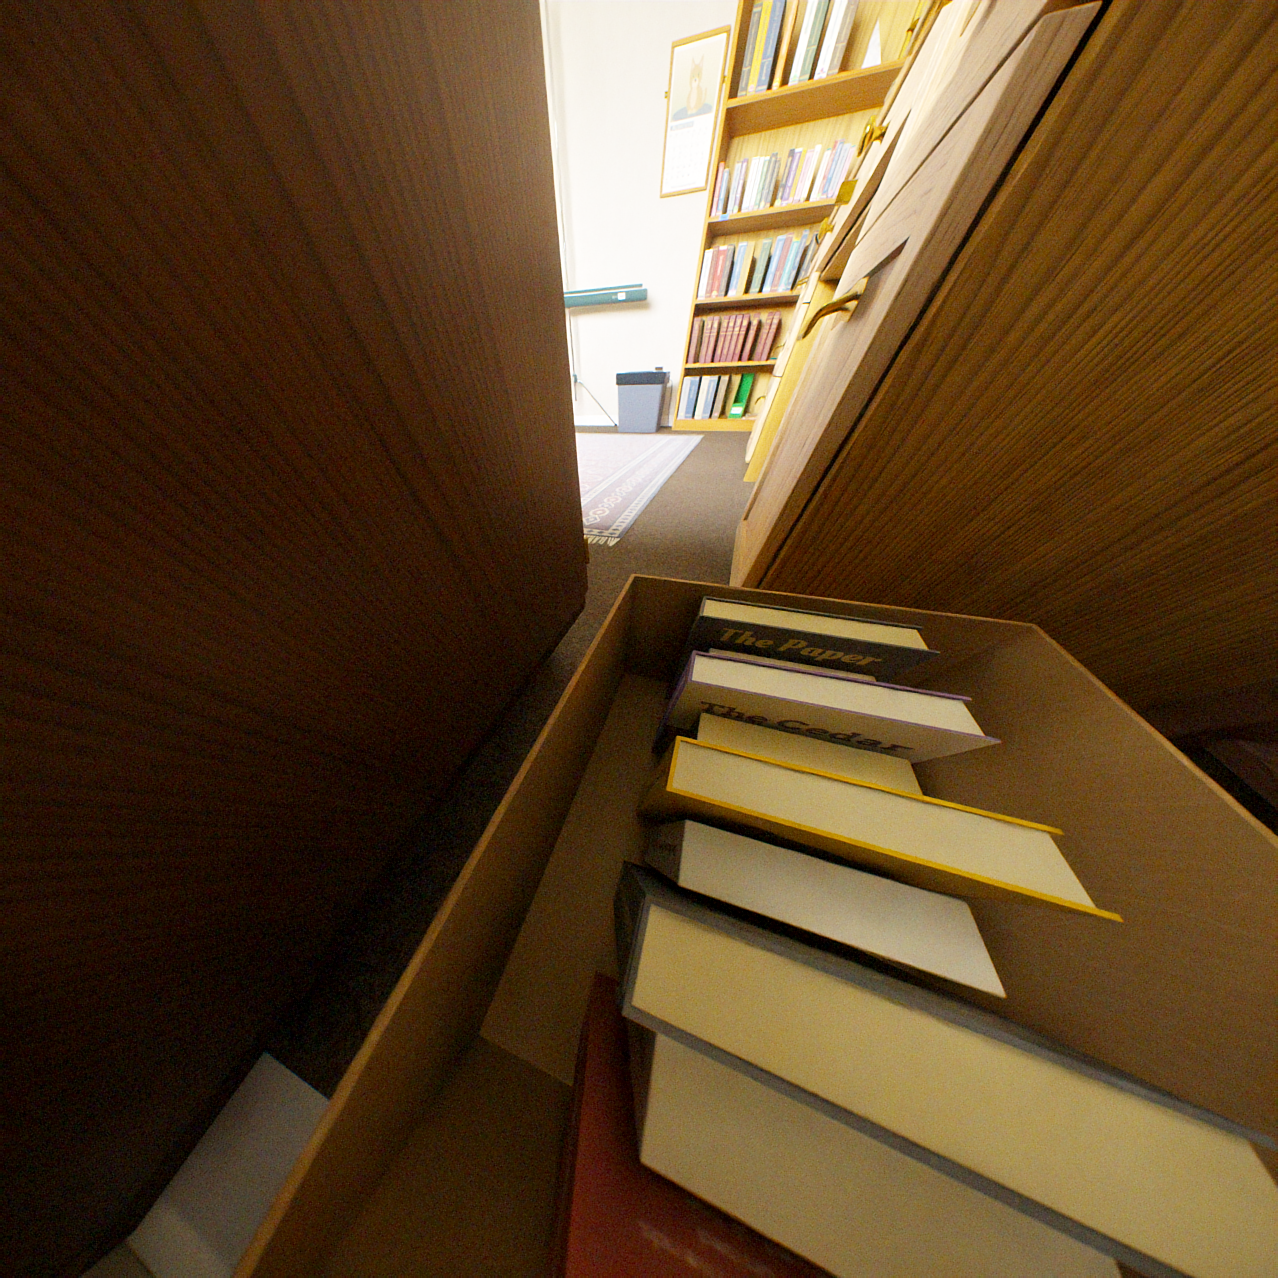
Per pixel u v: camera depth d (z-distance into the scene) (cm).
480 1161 13.7
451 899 11.1
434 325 12.1
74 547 6.5
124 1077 10.0
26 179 5.1
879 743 19.3
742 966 10.2
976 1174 7.4
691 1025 9.3
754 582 37.9
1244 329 14.8
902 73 37.0
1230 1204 7.2
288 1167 15.8
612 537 84.3
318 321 8.9
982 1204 8.7
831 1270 8.1
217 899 10.9
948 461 21.9
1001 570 26.8
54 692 6.8
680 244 184.0
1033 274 15.2
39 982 7.8
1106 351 16.4
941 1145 7.8
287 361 8.6
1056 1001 15.8
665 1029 9.1
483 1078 17.7
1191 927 12.9
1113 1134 7.9
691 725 24.0
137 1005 9.7
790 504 29.2
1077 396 17.9
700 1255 8.2
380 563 12.9
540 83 13.4
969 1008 11.5
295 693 11.3
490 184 12.5
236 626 9.2
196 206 6.6
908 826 13.2
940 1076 8.6
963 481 22.6
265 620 9.9
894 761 18.6
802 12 126.2
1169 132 12.0
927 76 26.6
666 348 223.5
